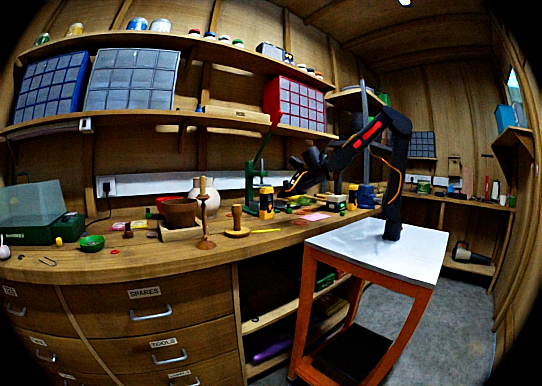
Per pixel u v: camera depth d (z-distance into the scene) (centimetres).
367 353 59.1
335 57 162.4
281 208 94.9
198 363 48.6
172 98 69.7
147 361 37.5
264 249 56.6
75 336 23.5
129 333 35.4
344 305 121.6
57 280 22.2
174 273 41.3
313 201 118.8
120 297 35.1
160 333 41.4
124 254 39.7
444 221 167.4
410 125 47.2
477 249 123.7
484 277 104.1
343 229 69.3
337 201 91.2
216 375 53.2
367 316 120.0
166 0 68.5
